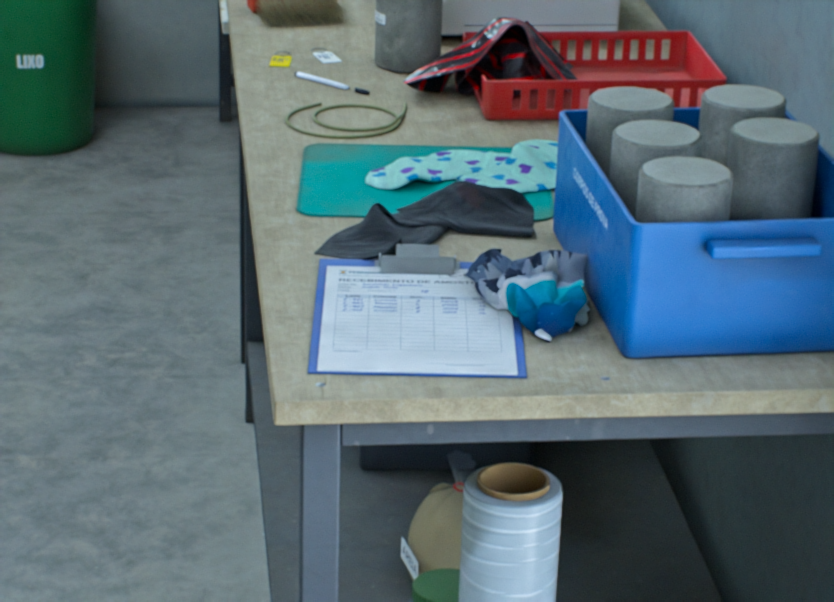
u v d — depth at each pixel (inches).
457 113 127.41
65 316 181.61
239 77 132.54
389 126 124.72
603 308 99.73
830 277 96.16
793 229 94.90
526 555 101.51
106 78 230.57
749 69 129.33
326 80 131.63
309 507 94.89
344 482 141.74
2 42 211.64
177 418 164.86
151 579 143.17
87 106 218.42
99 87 230.90
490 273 102.07
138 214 203.50
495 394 92.93
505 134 124.19
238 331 179.83
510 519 100.60
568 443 147.76
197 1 228.13
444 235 109.62
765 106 104.67
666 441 153.07
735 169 101.26
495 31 130.34
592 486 142.20
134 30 228.73
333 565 96.26
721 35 135.68
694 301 95.70
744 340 96.88
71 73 214.72
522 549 101.32
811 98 117.01
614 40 135.36
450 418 92.91
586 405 93.36
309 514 95.04
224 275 190.65
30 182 210.47
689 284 95.31
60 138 217.06
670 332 96.18
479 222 111.20
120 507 151.94
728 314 96.21
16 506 151.65
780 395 94.20
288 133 123.28
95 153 218.58
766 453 127.31
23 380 170.15
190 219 202.71
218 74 231.75
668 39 135.72
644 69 135.90
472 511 101.50
